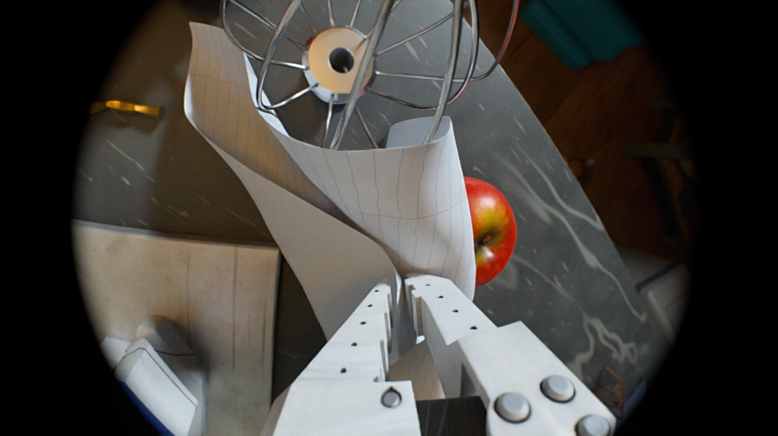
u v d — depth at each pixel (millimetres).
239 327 163
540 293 249
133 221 147
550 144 221
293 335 188
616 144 1488
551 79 1273
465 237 107
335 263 138
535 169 221
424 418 52
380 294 104
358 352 75
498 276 230
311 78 136
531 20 1135
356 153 71
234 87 142
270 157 160
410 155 72
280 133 78
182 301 150
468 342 60
